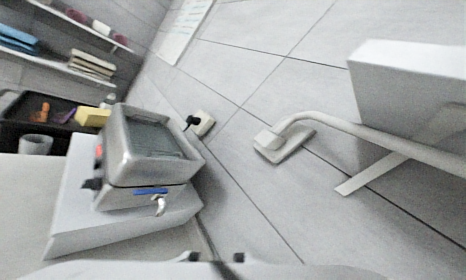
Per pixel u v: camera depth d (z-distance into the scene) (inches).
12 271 9.98
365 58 4.42
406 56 3.87
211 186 18.57
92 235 11.39
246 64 19.60
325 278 3.56
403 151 5.84
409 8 10.46
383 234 8.85
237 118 18.41
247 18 21.66
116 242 14.08
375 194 9.44
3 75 43.69
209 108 22.51
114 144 10.99
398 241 8.44
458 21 8.90
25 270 10.27
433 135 5.97
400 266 8.20
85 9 41.52
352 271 3.92
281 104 15.04
